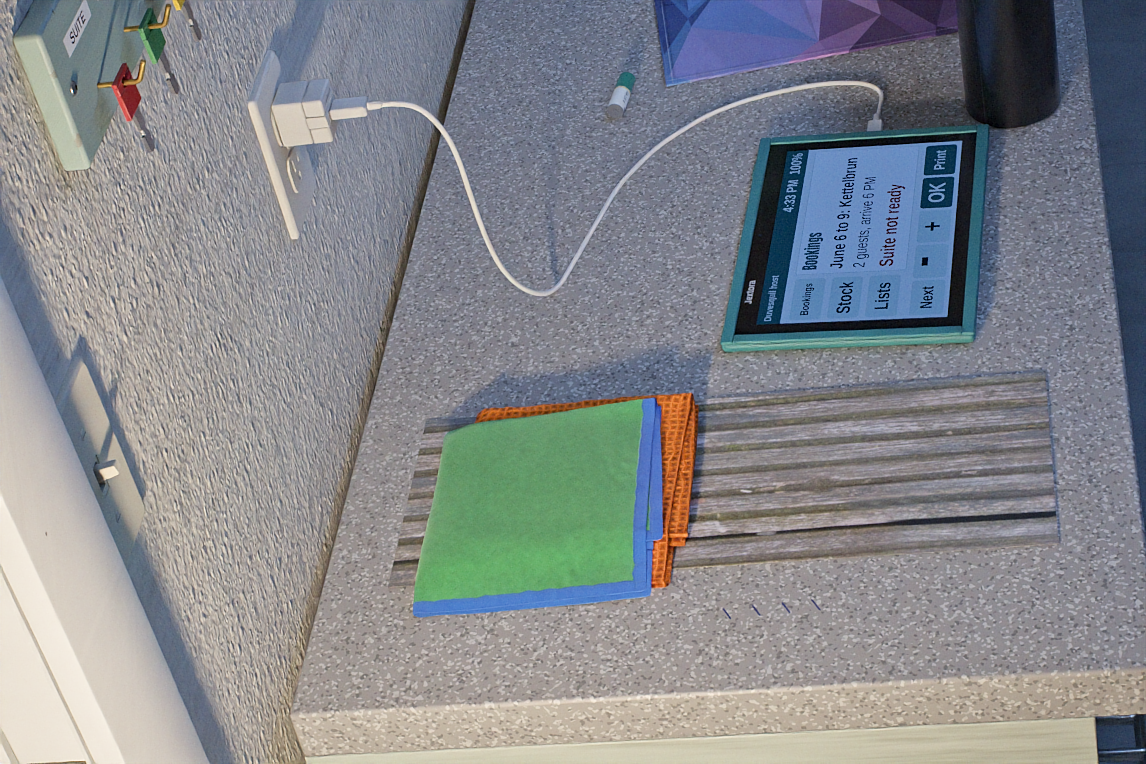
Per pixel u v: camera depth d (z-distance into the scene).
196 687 1.391
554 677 1.462
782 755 1.456
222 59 1.525
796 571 1.493
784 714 1.432
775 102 1.918
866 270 1.705
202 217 1.465
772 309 1.691
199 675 1.398
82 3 1.262
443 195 1.906
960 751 1.437
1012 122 1.820
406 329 1.774
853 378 1.629
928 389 1.603
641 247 1.797
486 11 2.125
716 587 1.496
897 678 1.407
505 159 1.929
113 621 1.236
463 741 1.478
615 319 1.733
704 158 1.875
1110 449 1.525
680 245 1.790
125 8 1.324
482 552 1.541
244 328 1.525
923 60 1.924
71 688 1.202
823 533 1.514
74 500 1.200
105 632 1.225
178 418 1.397
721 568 1.508
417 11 2.026
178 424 1.397
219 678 1.430
